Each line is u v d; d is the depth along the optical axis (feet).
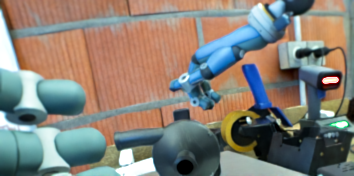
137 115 2.369
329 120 1.972
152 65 2.299
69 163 0.474
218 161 0.977
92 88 2.149
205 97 2.137
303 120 2.199
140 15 2.143
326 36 2.940
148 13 2.153
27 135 0.413
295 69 2.889
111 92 2.225
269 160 1.376
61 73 2.019
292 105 3.000
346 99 3.119
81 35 2.000
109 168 0.460
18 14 1.781
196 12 2.309
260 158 1.623
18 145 0.389
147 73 2.302
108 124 2.289
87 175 0.433
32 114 0.446
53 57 1.962
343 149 1.186
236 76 2.634
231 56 1.694
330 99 3.202
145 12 2.140
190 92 1.995
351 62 3.175
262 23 1.546
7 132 0.385
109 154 2.215
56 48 1.952
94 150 0.492
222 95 2.639
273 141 1.362
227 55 1.690
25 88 0.425
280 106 2.940
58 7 1.873
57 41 1.941
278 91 2.879
